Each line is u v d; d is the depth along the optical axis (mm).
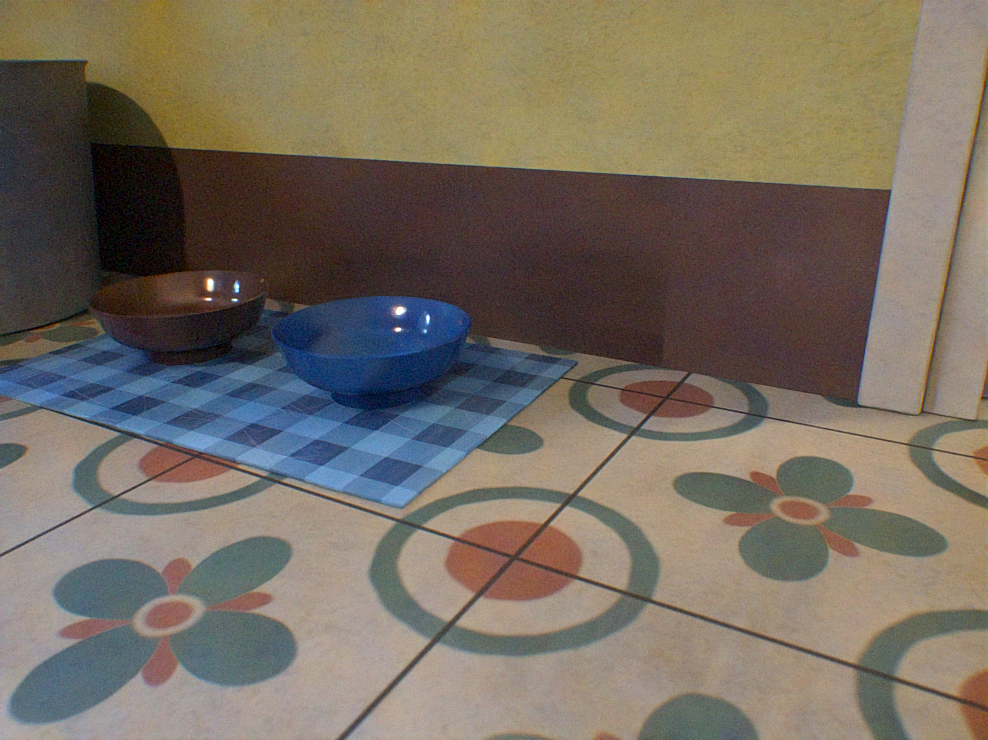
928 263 450
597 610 316
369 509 390
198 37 679
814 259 487
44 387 535
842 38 443
